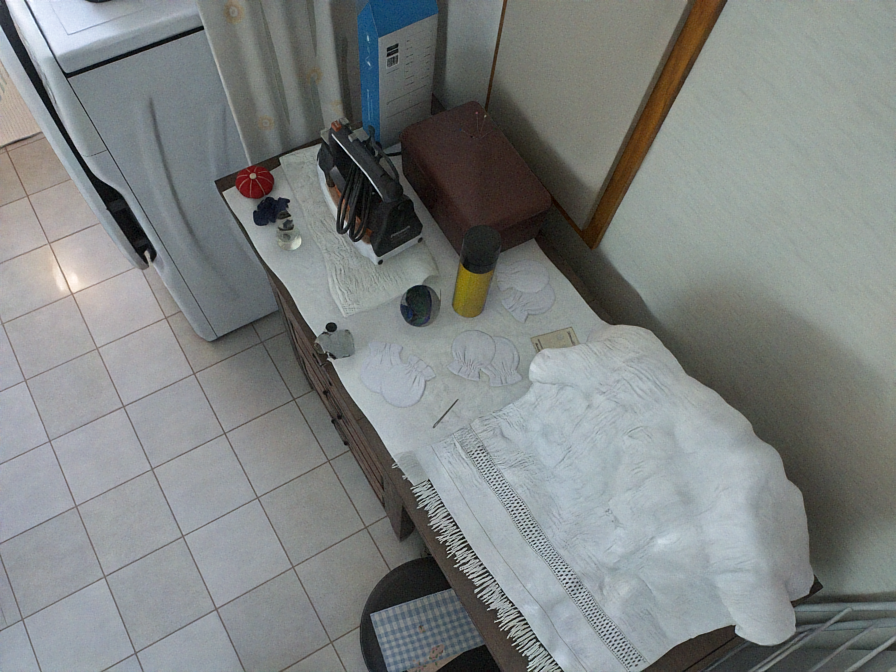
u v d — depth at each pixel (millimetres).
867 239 694
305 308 1056
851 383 803
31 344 1866
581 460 852
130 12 999
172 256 1466
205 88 1136
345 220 1075
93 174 1251
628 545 827
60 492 1707
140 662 1557
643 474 754
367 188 1035
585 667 858
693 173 867
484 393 1005
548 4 916
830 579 1021
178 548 1658
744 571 686
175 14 1002
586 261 1204
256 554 1655
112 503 1698
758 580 681
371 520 1693
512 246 1097
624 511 808
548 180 1132
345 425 1383
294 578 1635
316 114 1231
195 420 1788
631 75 841
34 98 1124
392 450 968
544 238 1118
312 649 1573
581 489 892
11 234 2005
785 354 877
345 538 1676
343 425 1420
